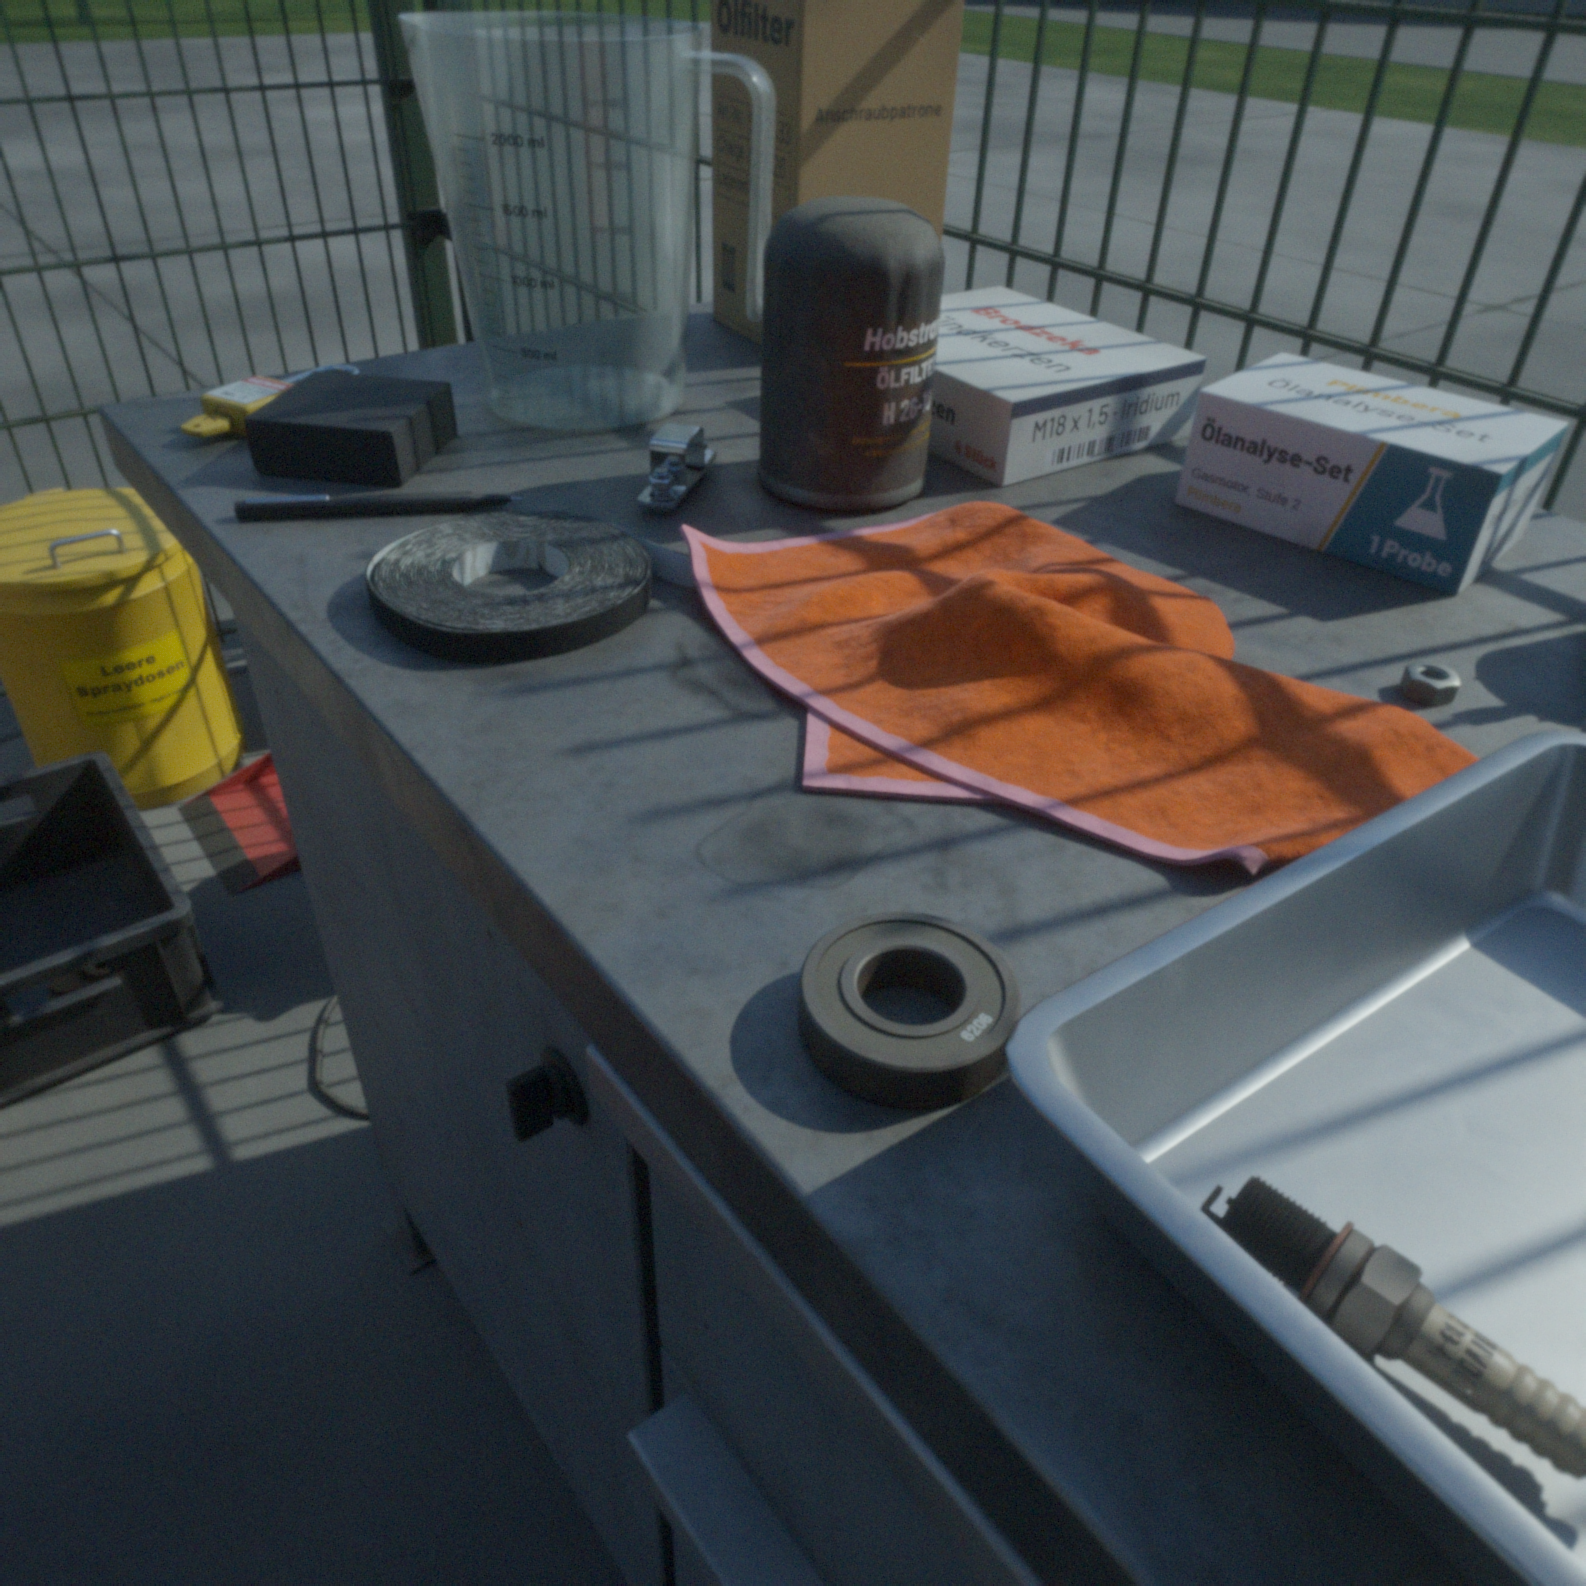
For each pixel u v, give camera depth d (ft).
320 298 13.084
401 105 6.122
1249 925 1.053
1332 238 2.827
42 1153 4.341
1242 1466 0.841
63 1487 3.452
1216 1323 0.902
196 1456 3.530
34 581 5.149
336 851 2.625
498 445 2.308
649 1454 1.816
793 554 1.947
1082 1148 0.854
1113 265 15.298
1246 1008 1.082
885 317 1.909
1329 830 1.363
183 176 17.980
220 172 18.294
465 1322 3.881
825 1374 1.102
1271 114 26.689
